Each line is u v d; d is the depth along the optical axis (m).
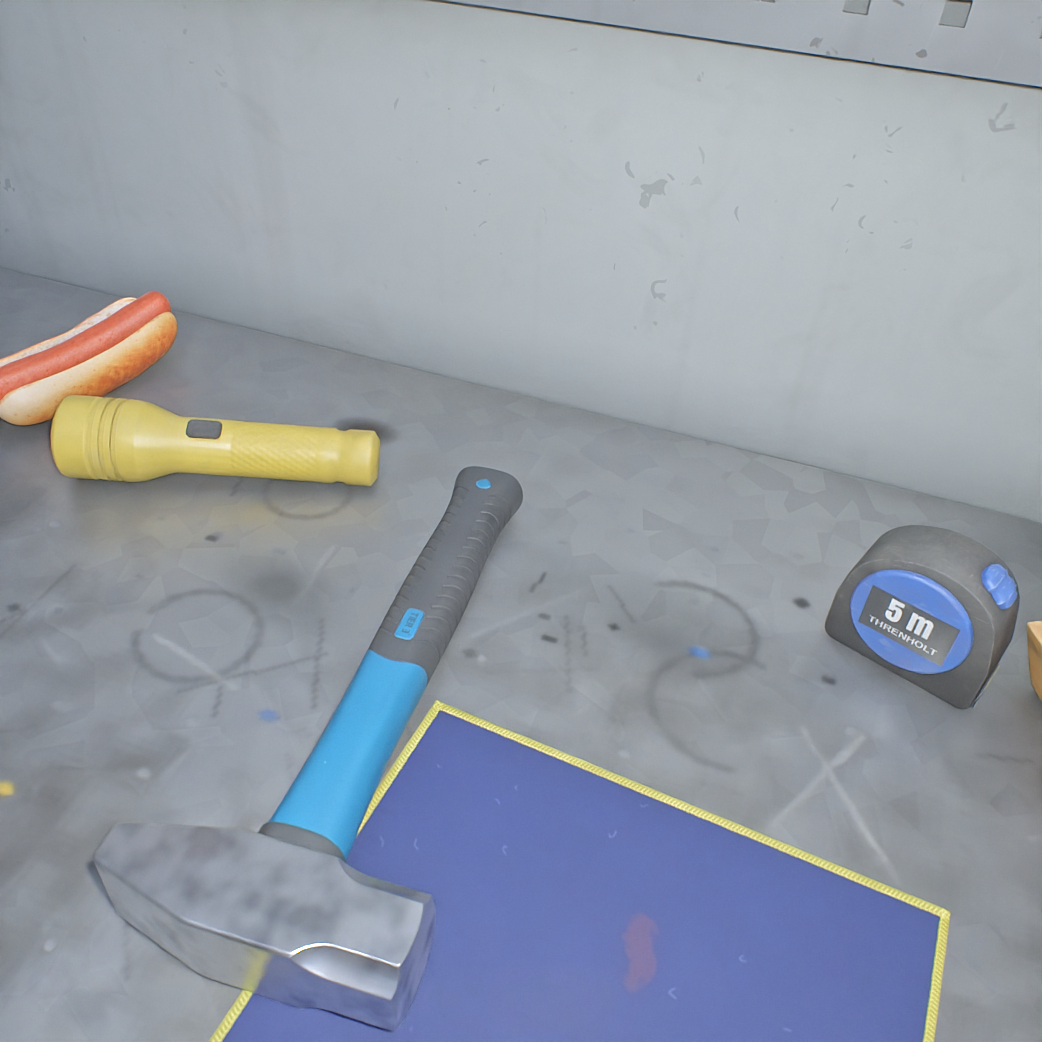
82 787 0.379
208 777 0.384
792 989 0.328
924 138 0.429
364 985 0.292
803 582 0.481
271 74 0.522
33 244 0.667
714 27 0.412
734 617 0.461
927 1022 0.322
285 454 0.501
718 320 0.520
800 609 0.467
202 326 0.639
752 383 0.537
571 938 0.338
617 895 0.351
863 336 0.497
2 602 0.449
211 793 0.379
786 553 0.497
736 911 0.348
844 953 0.338
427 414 0.575
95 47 0.550
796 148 0.451
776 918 0.347
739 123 0.453
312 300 0.611
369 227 0.561
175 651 0.432
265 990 0.313
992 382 0.488
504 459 0.546
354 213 0.559
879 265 0.471
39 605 0.449
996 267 0.453
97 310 0.649
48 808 0.371
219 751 0.394
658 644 0.447
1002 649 0.410
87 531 0.487
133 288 0.659
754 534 0.507
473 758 0.392
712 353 0.534
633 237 0.508
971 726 0.419
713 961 0.334
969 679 0.411
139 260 0.641
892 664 0.435
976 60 0.386
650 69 0.452
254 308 0.632
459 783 0.383
